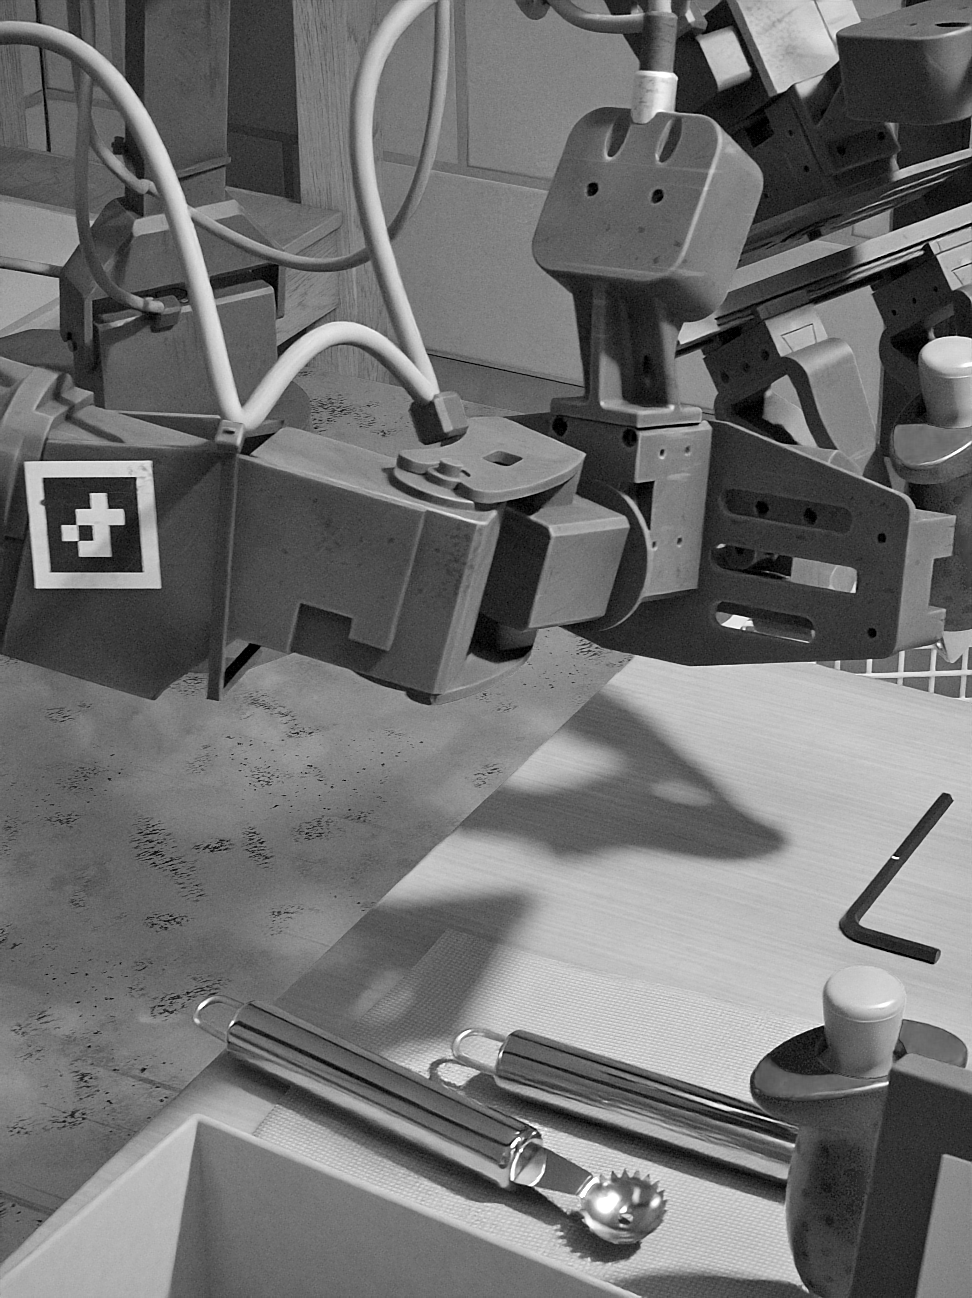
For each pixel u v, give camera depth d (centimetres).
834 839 104.3
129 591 72.4
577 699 134.6
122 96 72.2
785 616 80.8
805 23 92.6
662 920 100.0
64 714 133.9
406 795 127.7
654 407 78.2
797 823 105.2
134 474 71.5
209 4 130.2
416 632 71.7
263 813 126.5
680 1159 89.0
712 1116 87.8
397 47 327.3
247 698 135.0
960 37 84.9
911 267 96.9
